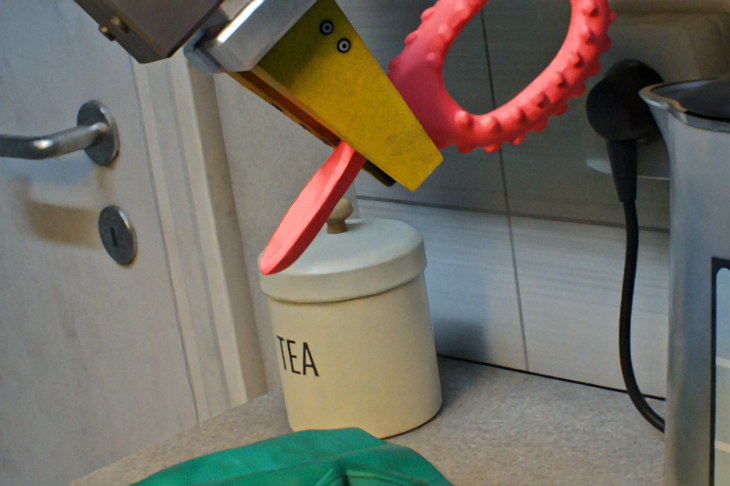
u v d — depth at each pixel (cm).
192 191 110.8
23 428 146.0
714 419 57.8
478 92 89.3
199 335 116.9
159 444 89.8
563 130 85.5
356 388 84.8
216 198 110.1
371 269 83.2
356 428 84.2
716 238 56.4
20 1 124.2
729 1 75.0
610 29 76.5
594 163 79.8
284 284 84.2
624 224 84.2
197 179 109.9
